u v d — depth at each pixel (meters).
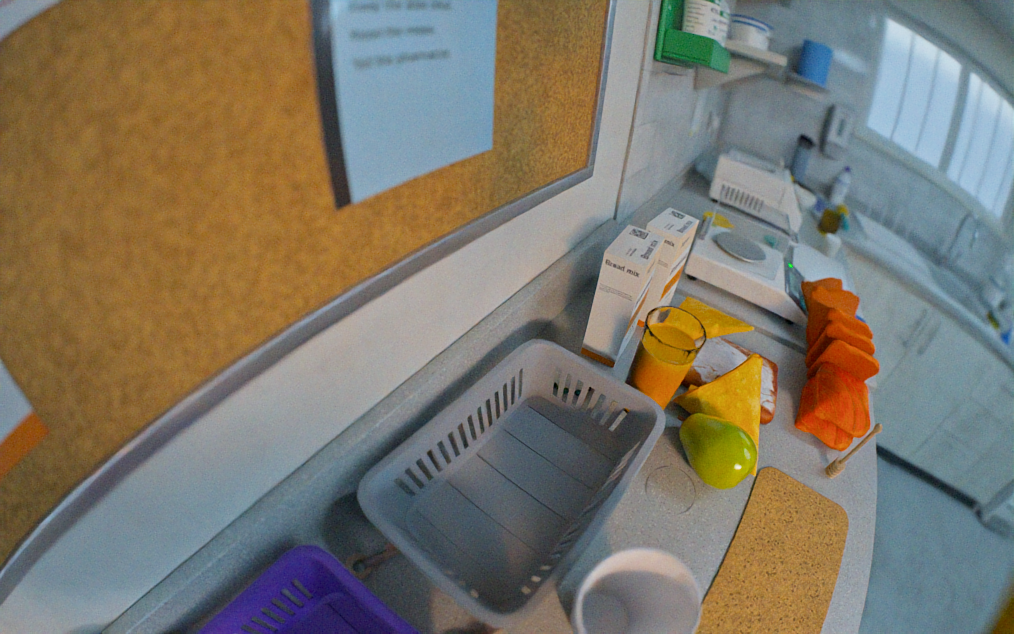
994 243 0.762
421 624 0.246
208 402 0.166
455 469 0.374
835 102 1.165
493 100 0.274
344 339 0.269
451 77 0.226
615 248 0.427
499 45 0.247
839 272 0.778
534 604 0.216
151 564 0.146
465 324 0.408
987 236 0.791
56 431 0.080
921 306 0.886
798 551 0.284
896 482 1.116
